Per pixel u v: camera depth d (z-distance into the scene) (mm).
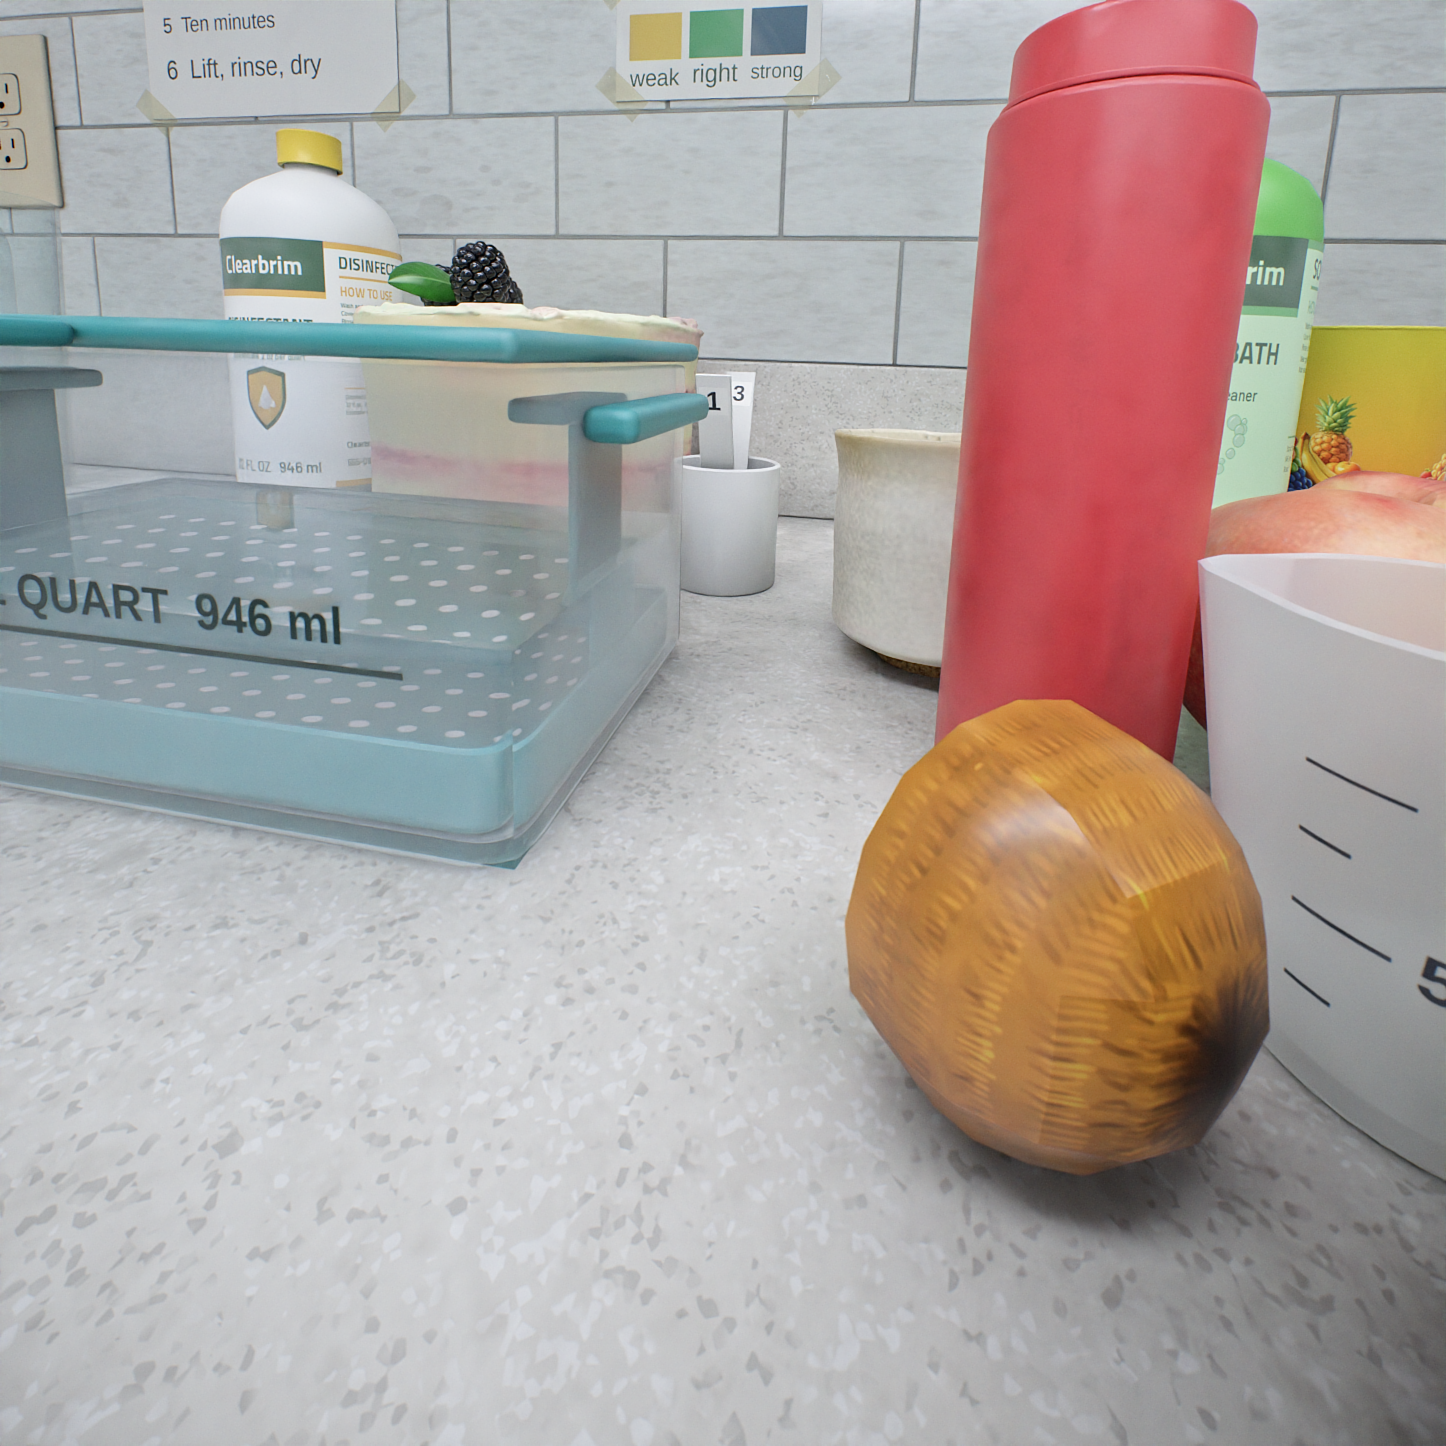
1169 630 147
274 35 502
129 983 117
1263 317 269
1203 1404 73
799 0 435
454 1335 77
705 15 446
